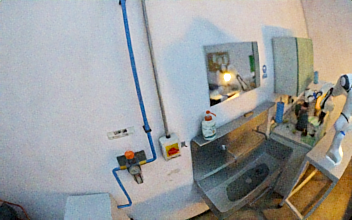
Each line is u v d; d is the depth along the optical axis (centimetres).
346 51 80.5
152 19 72.8
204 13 82.1
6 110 48.6
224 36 89.0
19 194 49.1
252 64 100.6
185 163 92.9
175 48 79.1
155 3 71.8
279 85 111.6
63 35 58.7
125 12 61.2
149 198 88.5
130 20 69.2
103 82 69.3
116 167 71.2
